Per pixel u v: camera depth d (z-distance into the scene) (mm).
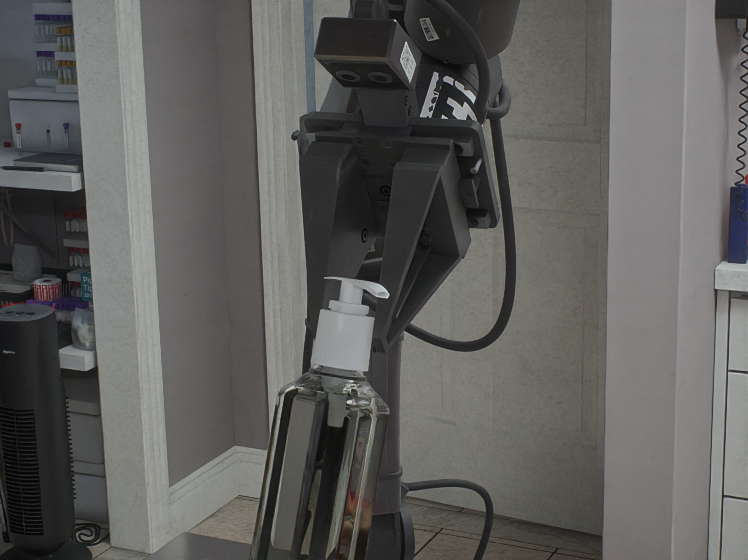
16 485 3572
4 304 3886
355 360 761
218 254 3902
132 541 3747
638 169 2488
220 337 3948
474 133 785
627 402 2593
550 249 3648
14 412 3518
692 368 2635
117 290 3585
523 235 3677
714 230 2701
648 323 2543
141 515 3715
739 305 2739
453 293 3830
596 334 3648
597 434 3694
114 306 3600
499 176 913
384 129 797
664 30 2416
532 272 3688
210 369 3915
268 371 3942
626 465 2622
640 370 2569
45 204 4157
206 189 3821
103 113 3483
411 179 770
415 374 3932
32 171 3603
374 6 772
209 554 1554
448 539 3775
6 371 3500
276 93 3746
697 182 2549
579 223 3601
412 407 3970
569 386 3706
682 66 2416
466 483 1271
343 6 3792
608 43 3452
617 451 2623
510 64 3592
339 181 786
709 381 2771
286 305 3880
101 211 3551
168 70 3617
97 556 3728
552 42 3524
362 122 807
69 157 3676
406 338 3921
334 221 785
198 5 3713
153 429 3676
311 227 789
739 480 2818
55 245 4169
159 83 3587
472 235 3749
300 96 3805
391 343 777
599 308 3614
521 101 3599
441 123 791
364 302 1053
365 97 792
